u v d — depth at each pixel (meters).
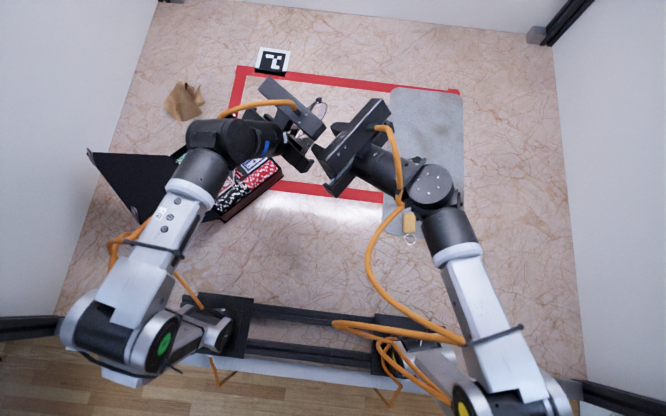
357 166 0.498
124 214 0.840
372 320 0.753
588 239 0.801
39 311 0.727
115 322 0.319
